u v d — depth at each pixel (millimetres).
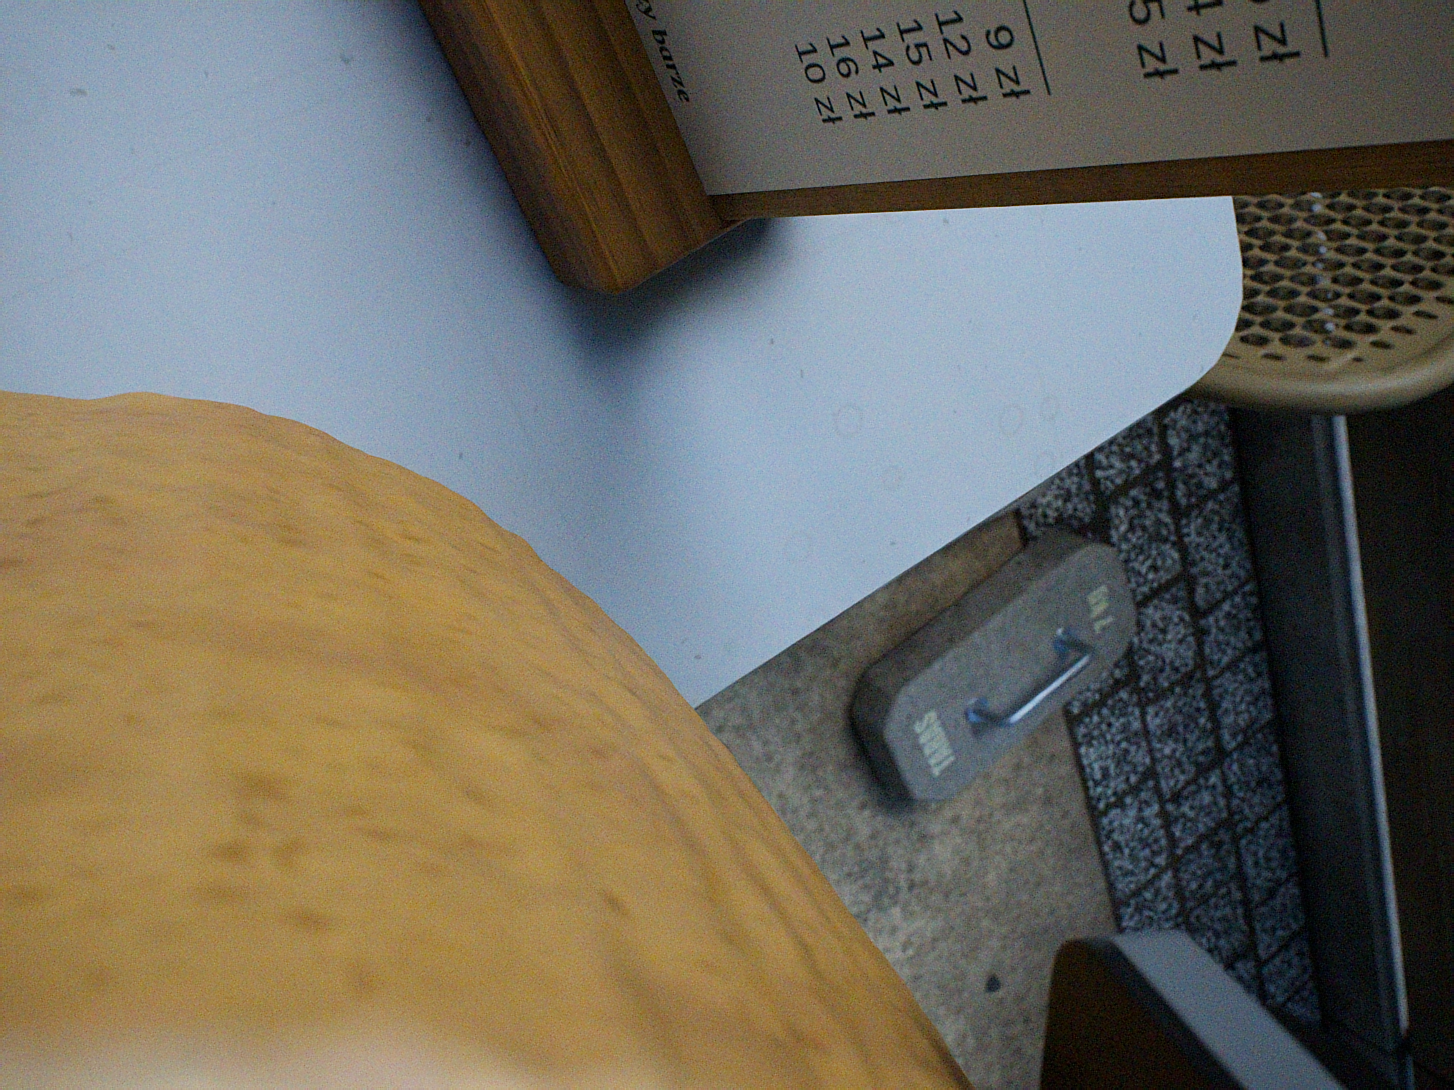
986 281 255
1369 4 103
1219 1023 67
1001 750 1229
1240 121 118
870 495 254
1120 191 134
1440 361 421
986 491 270
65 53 166
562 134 179
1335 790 1530
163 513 92
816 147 166
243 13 176
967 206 153
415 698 75
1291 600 1430
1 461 100
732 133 178
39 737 58
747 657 249
